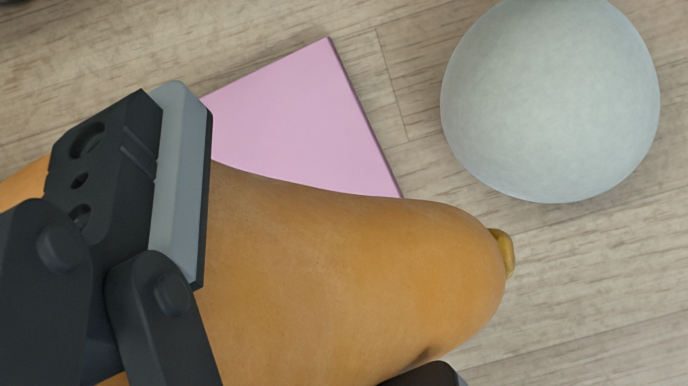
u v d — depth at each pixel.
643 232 0.404
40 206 0.115
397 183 0.410
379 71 0.407
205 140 0.158
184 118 0.155
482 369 0.416
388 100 0.408
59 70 0.420
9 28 0.420
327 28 0.407
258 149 0.405
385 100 0.408
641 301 0.407
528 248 0.409
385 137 0.410
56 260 0.111
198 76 0.414
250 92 0.403
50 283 0.111
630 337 0.409
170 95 0.161
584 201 0.404
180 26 0.413
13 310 0.104
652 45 0.395
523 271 0.410
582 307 0.409
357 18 0.405
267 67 0.401
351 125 0.400
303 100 0.401
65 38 0.418
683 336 0.407
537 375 0.414
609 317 0.409
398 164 0.410
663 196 0.401
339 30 0.407
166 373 0.123
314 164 0.403
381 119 0.409
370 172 0.401
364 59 0.407
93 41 0.417
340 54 0.408
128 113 0.150
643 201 0.402
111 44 0.417
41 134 0.424
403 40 0.405
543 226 0.407
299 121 0.402
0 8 0.420
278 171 0.405
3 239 0.109
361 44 0.406
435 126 0.407
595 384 0.412
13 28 0.420
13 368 0.101
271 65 0.401
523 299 0.411
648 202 0.402
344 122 0.400
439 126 0.407
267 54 0.411
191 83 0.415
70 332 0.111
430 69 0.405
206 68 0.414
